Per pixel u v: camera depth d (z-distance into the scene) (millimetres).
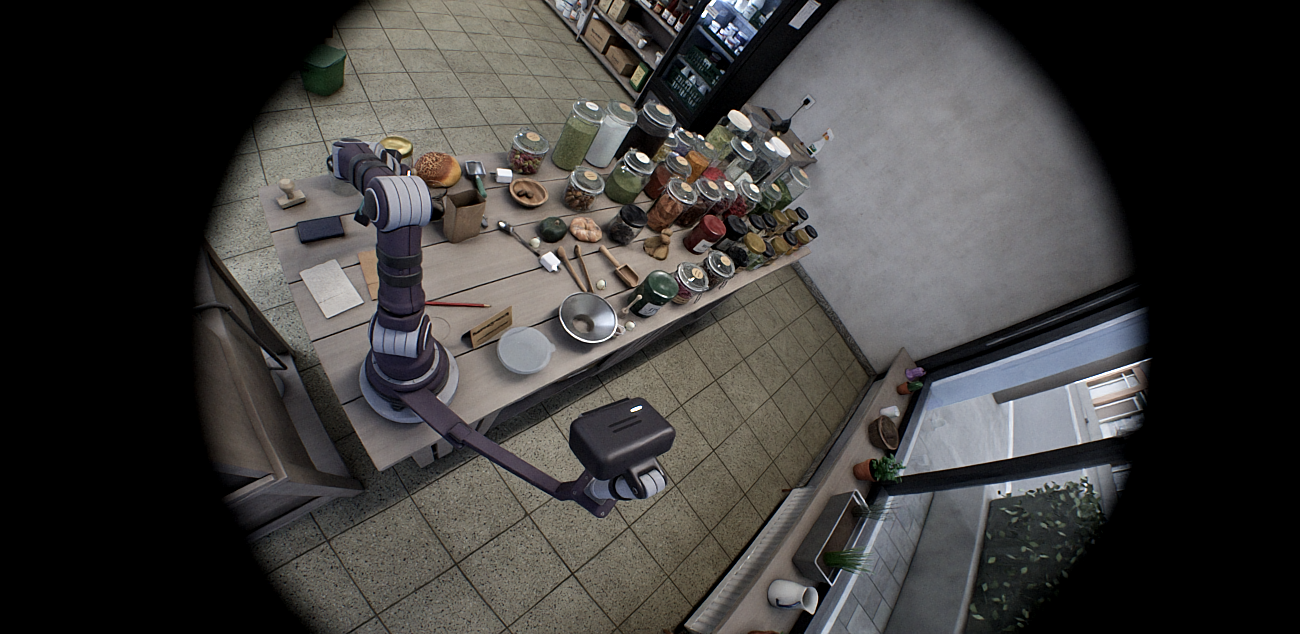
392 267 358
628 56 2861
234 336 569
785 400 2298
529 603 1155
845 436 2275
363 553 966
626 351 1506
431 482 1170
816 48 2170
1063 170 1591
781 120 2478
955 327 2379
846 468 1655
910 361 2540
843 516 1371
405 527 1067
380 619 905
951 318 2375
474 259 810
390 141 686
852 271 2736
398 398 529
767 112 2338
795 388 2399
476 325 752
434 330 701
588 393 1635
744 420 2048
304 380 1069
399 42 1884
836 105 2278
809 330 2779
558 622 1171
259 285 1080
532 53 2529
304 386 1004
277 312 1090
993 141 1778
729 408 2027
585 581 1286
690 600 1451
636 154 1029
